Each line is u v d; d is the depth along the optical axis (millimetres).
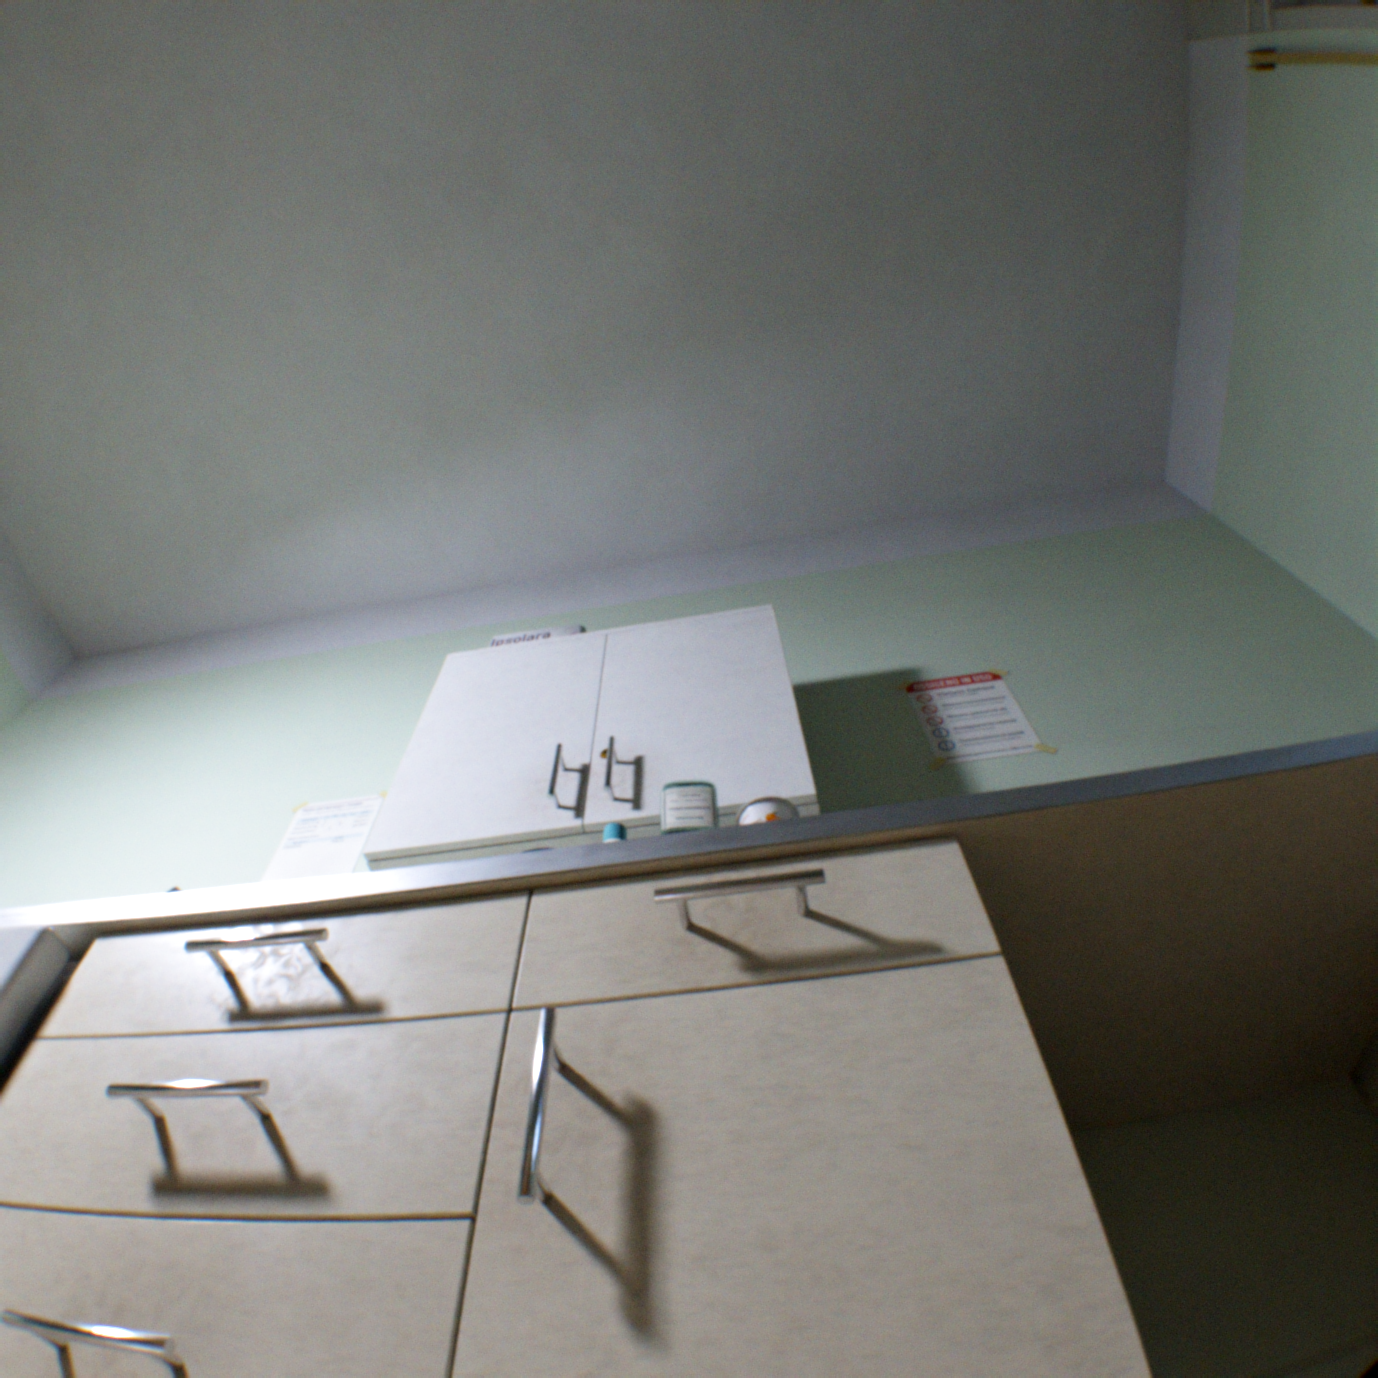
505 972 681
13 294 2239
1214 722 1597
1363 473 1670
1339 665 1663
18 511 2612
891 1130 517
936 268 2243
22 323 2286
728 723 1474
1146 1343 790
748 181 2131
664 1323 443
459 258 2233
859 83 1999
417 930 737
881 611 2185
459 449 2524
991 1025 565
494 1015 647
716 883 664
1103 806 709
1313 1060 942
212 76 1964
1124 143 2052
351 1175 549
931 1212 469
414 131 2058
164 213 2143
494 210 2168
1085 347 2349
